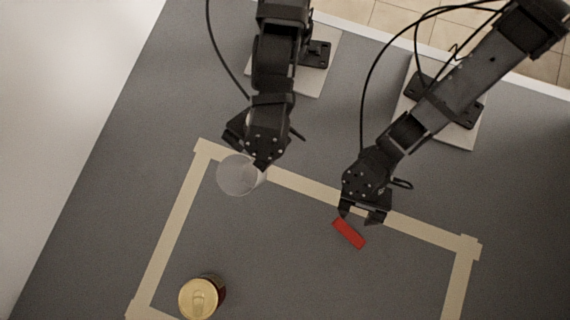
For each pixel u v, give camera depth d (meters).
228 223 0.880
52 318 0.840
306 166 0.907
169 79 0.967
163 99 0.955
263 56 0.497
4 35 0.589
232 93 0.955
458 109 0.580
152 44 0.991
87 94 0.836
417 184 0.892
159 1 0.990
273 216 0.882
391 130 0.640
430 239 0.862
